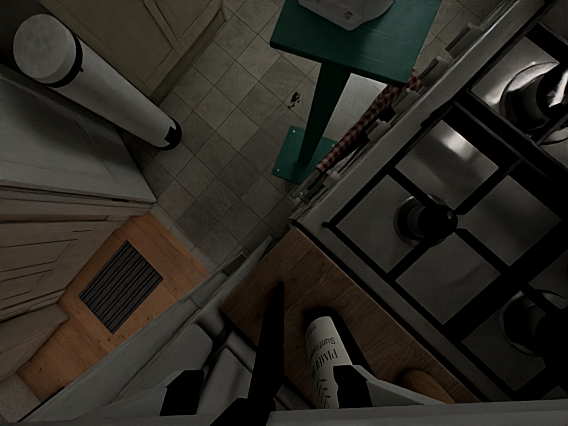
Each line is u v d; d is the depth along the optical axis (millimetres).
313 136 708
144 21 830
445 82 219
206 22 1023
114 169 977
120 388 393
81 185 748
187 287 1168
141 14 806
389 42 276
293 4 290
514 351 215
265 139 1103
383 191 228
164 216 1179
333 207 234
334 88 440
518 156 175
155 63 984
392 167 187
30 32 571
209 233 1148
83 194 763
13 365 1151
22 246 807
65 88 632
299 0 285
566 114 171
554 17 206
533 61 209
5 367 1099
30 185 594
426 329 225
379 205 229
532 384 183
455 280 221
